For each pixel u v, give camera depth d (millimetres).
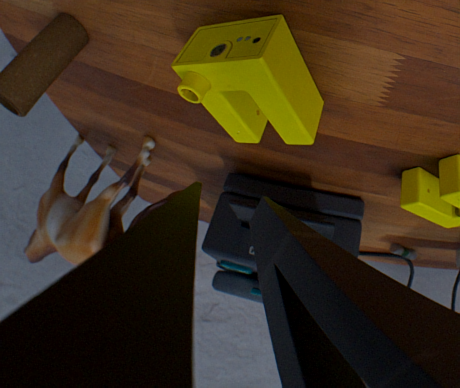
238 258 209
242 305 418
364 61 149
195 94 130
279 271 59
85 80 203
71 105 243
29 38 178
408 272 519
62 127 530
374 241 381
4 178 412
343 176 241
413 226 317
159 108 210
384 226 326
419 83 155
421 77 152
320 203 254
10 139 465
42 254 191
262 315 415
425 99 163
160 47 161
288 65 135
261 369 353
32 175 440
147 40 159
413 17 128
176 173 307
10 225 363
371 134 192
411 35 135
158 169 312
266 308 56
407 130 185
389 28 134
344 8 129
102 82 200
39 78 128
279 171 251
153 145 248
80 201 239
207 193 337
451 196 182
